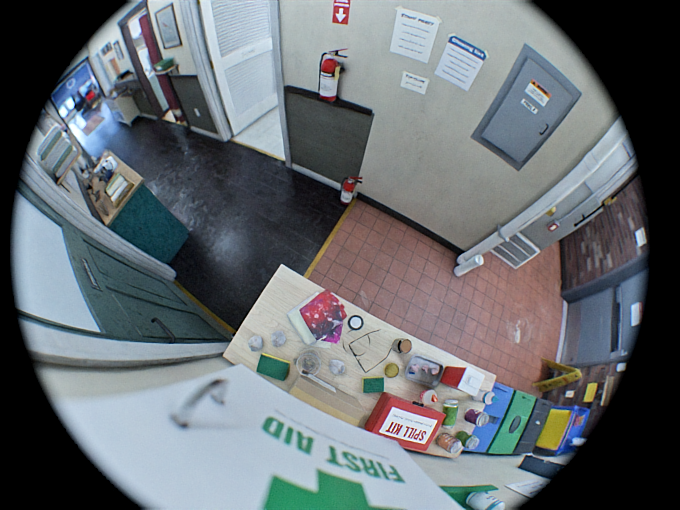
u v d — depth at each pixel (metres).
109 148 2.388
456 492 0.198
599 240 1.259
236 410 0.207
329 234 1.914
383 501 0.115
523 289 1.821
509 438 0.635
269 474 0.117
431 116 1.027
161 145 2.335
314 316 0.769
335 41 0.865
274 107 2.683
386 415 0.577
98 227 0.768
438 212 1.652
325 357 0.735
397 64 0.852
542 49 0.299
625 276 0.713
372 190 1.882
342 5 0.633
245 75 1.865
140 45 1.452
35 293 0.143
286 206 2.001
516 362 1.497
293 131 1.713
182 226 1.640
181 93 1.802
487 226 1.438
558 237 1.317
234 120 2.202
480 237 1.577
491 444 0.644
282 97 1.396
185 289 1.617
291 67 1.140
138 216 1.144
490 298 1.764
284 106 1.480
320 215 1.985
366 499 0.116
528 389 1.357
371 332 0.754
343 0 0.601
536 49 0.326
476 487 0.207
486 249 1.505
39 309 0.138
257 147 2.311
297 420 0.274
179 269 1.682
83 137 2.740
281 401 0.320
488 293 1.784
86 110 3.790
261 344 0.711
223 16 1.130
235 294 1.647
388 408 0.588
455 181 1.311
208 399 0.191
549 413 0.687
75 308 0.295
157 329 0.663
